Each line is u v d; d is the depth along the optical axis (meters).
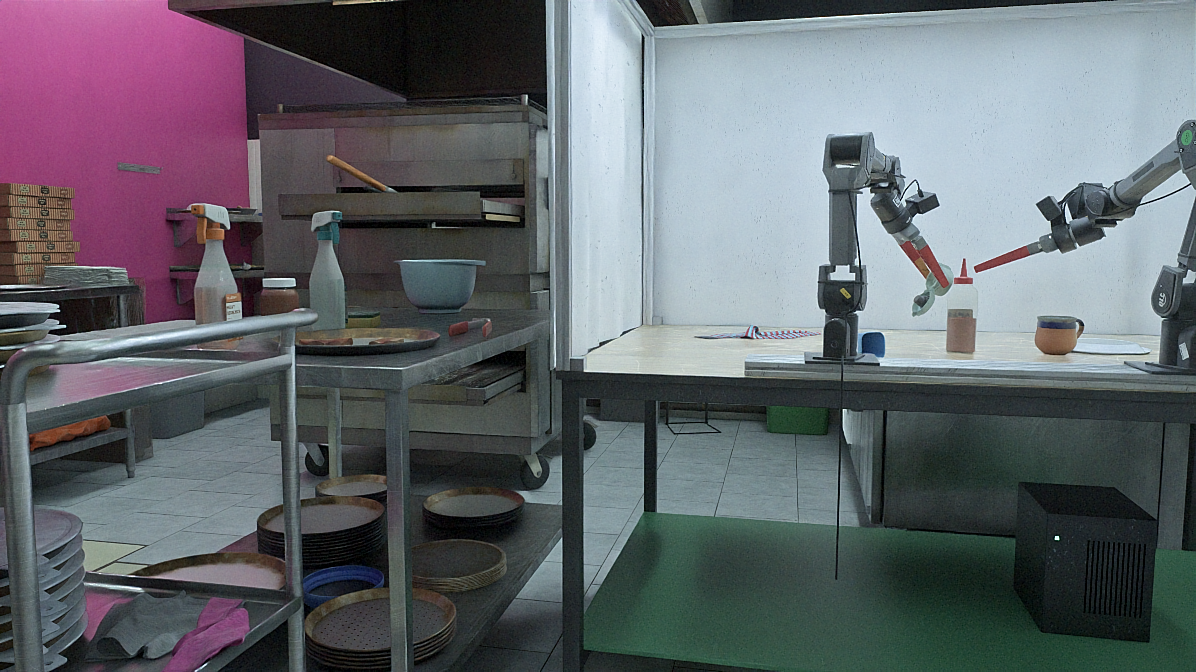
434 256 3.694
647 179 2.724
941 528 2.866
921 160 2.563
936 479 2.854
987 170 2.537
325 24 4.658
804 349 2.133
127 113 4.878
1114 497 2.023
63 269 3.846
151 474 4.119
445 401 3.253
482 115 3.586
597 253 2.180
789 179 2.654
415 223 4.586
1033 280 2.526
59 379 1.180
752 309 2.732
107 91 4.732
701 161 2.708
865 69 2.576
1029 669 1.767
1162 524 2.765
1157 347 2.178
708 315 2.756
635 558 2.387
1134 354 2.032
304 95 5.836
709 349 2.132
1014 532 2.817
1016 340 2.333
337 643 1.618
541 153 3.625
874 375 1.647
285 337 1.293
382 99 5.718
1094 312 2.504
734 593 2.149
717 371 1.767
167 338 0.953
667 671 2.227
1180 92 2.402
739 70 2.668
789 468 4.234
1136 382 1.550
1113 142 2.451
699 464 4.311
